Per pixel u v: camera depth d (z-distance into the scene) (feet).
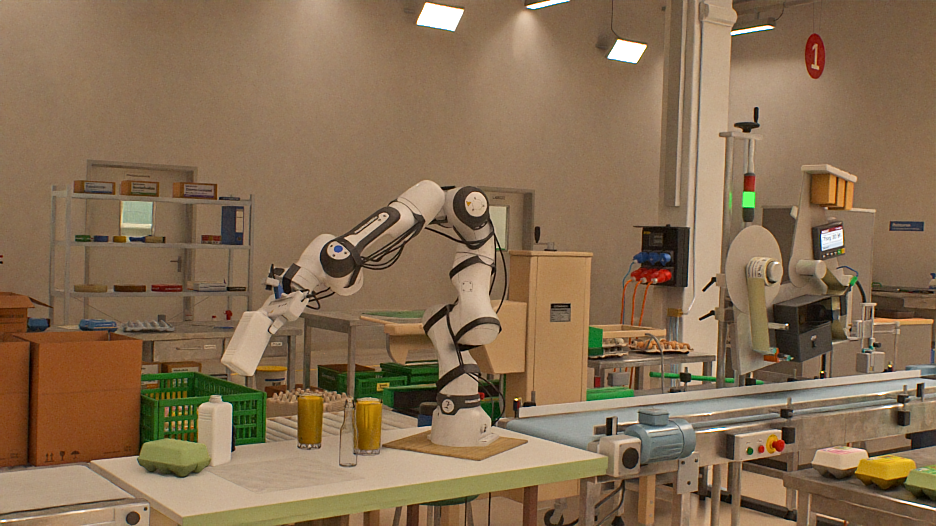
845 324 13.541
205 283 27.785
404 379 24.376
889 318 24.163
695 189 21.172
